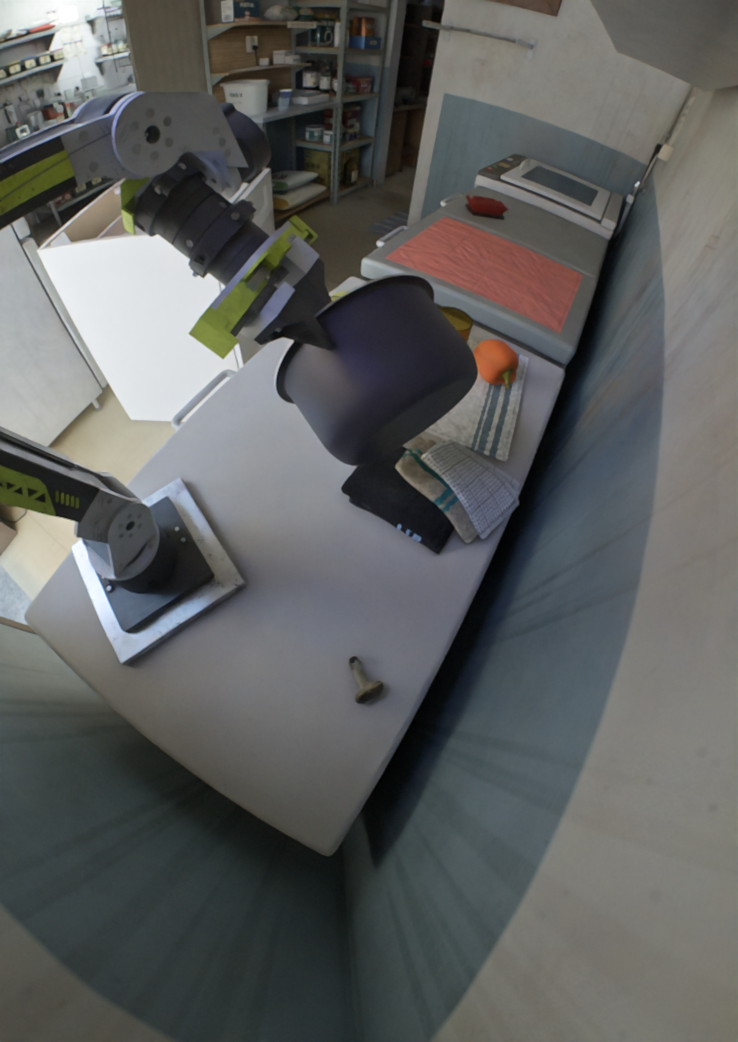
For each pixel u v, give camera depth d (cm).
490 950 15.1
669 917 8.7
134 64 110.5
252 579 51.0
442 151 162.4
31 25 113.1
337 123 212.9
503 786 27.7
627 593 27.1
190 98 15.7
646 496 31.4
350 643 48.7
